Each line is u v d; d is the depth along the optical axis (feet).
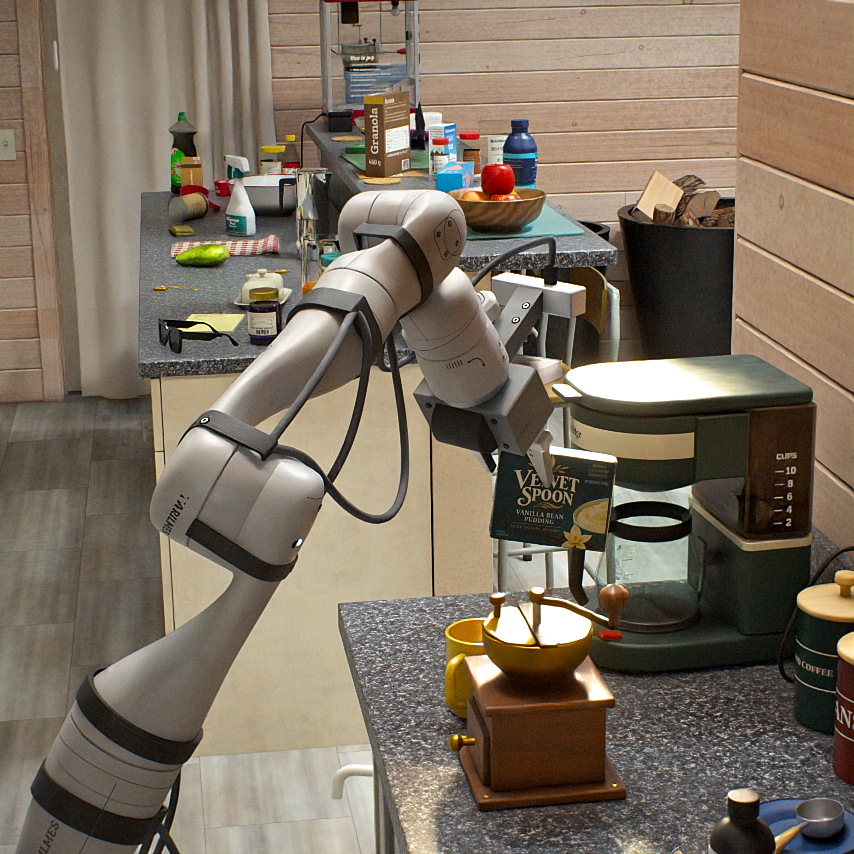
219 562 4.228
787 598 7.215
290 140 19.579
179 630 4.313
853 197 7.332
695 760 6.474
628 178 23.717
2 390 23.222
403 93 16.406
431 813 6.124
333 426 12.839
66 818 4.274
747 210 8.637
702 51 23.423
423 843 5.925
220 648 4.227
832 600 6.632
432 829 6.016
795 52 7.862
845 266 7.429
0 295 22.904
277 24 22.540
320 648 13.263
